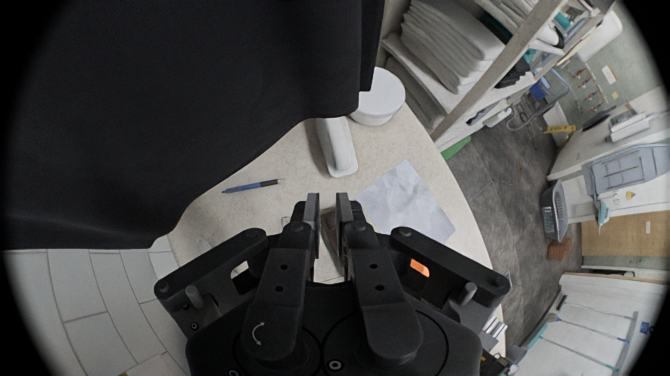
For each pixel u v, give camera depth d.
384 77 0.363
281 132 0.235
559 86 0.975
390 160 0.409
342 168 0.347
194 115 0.115
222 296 0.064
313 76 0.161
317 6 0.082
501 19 0.129
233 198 0.398
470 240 0.384
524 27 0.095
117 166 0.080
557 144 1.363
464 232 0.387
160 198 0.171
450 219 0.391
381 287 0.054
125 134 0.068
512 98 0.815
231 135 0.170
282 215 0.393
